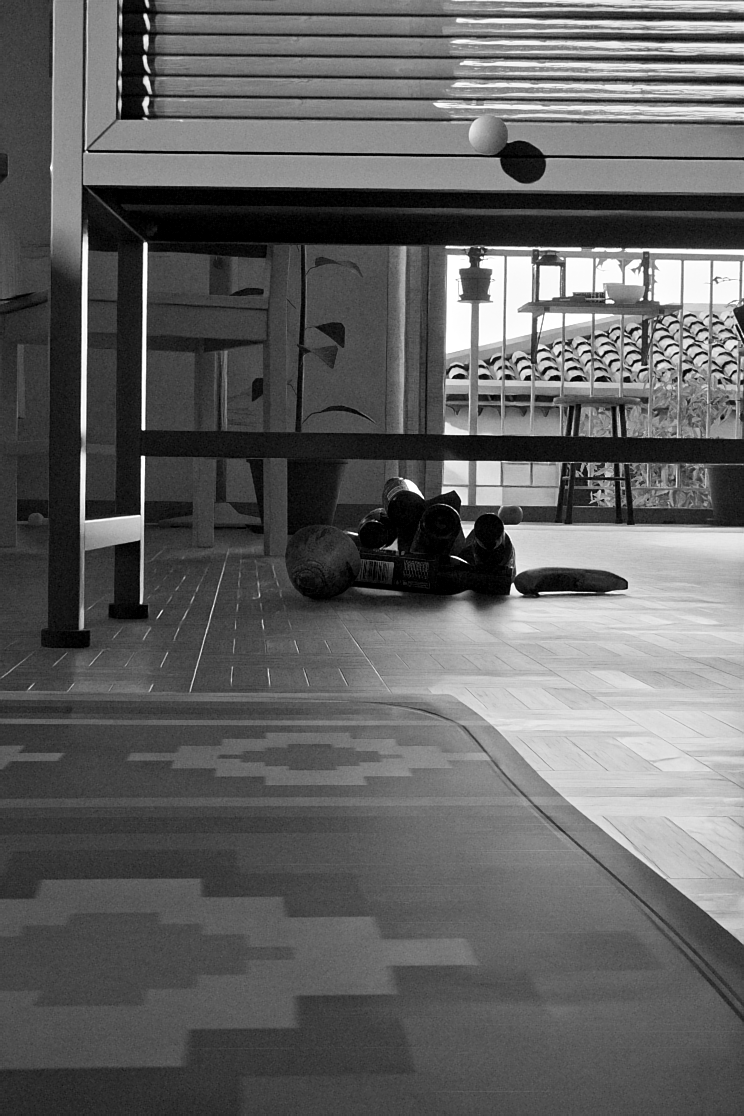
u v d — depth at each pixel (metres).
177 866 0.605
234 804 0.724
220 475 5.599
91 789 0.756
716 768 0.889
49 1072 0.393
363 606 2.045
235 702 1.063
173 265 5.850
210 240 1.817
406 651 1.495
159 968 0.478
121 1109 0.370
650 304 7.016
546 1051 0.412
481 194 1.620
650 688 1.244
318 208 1.633
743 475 7.059
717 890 0.618
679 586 2.572
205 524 3.841
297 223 1.815
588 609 2.051
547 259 7.131
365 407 5.901
